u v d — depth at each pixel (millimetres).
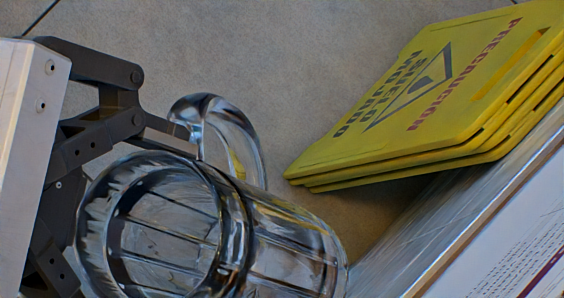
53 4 1924
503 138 1270
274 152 1905
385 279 1294
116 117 601
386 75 1846
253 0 1923
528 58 1290
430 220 1405
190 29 1919
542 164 861
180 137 634
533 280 556
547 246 594
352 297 1446
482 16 1626
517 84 1272
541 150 881
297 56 1917
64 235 590
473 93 1357
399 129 1504
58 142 582
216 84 1913
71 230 593
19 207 466
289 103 1911
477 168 1437
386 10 1923
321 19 1921
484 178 1278
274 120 1909
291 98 1911
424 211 1573
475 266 736
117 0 1923
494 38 1480
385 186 1901
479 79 1384
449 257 875
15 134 458
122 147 1905
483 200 1127
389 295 1145
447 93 1453
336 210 1898
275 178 1902
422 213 1574
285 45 1918
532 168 880
